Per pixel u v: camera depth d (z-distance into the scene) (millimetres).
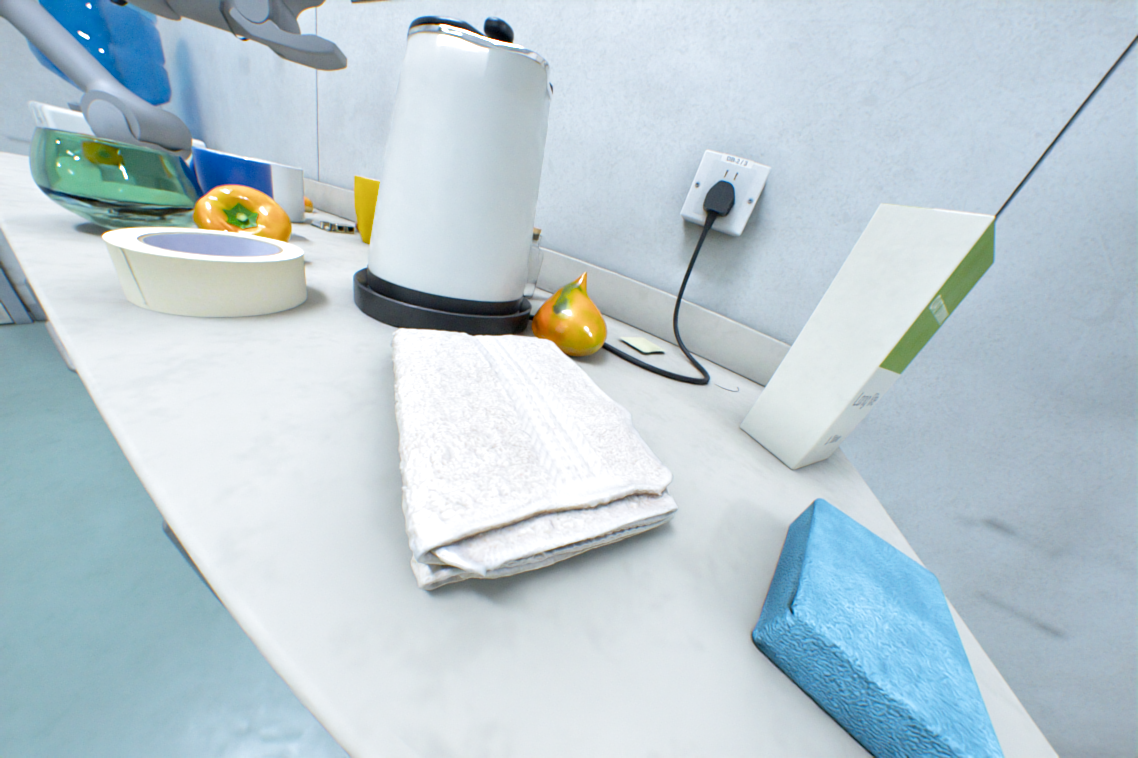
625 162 420
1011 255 277
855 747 79
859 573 110
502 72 177
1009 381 312
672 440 216
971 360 323
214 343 154
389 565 92
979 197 274
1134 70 198
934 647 87
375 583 86
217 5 308
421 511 84
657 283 466
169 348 139
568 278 509
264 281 189
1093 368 273
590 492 115
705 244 417
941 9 236
